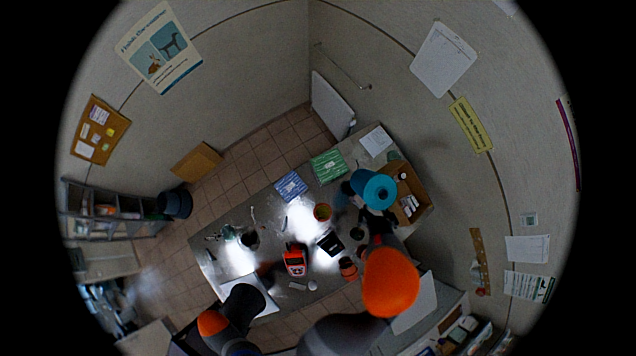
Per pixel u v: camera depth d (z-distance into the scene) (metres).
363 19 0.516
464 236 0.668
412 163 0.911
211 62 0.746
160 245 1.465
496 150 0.332
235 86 1.091
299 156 1.837
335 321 0.221
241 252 0.763
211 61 0.739
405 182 0.880
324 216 0.749
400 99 0.711
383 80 0.729
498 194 0.374
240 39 0.726
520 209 0.253
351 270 0.683
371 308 0.204
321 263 0.771
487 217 0.463
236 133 1.659
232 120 1.435
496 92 0.231
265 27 0.740
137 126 0.619
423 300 0.728
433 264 1.161
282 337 1.309
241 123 1.569
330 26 0.731
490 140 0.345
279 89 1.459
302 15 0.769
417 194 0.819
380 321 0.230
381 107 0.891
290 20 0.774
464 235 0.666
